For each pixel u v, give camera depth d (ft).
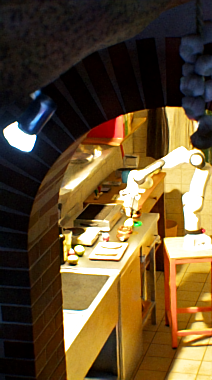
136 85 9.875
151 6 5.614
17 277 10.942
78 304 18.665
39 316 11.332
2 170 10.578
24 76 3.620
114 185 24.201
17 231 10.774
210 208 27.911
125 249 19.530
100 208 21.723
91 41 4.394
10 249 10.868
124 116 22.746
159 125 27.384
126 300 19.204
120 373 19.143
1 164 10.572
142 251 20.496
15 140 5.044
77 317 16.406
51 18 3.839
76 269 18.699
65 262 18.958
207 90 6.227
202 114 6.188
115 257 19.034
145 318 21.659
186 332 21.328
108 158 25.199
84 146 22.815
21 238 10.774
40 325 11.357
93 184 23.826
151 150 27.716
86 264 18.886
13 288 11.008
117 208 21.614
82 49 4.281
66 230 19.340
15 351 11.249
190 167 27.693
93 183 23.822
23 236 10.760
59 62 3.959
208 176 20.861
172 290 20.997
